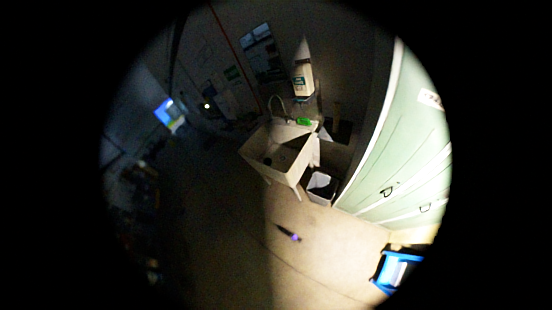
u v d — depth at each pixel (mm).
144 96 4896
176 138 7608
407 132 185
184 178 2836
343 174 1316
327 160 1313
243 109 1466
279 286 804
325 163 1390
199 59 910
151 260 916
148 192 2592
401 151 238
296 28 363
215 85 1287
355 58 354
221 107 1463
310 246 1030
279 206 1476
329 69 506
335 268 767
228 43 595
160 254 1220
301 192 1495
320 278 749
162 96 8757
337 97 639
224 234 1430
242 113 1537
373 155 348
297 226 1233
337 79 532
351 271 672
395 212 464
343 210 1063
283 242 1157
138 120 7792
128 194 1883
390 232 717
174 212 2096
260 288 823
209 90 1462
